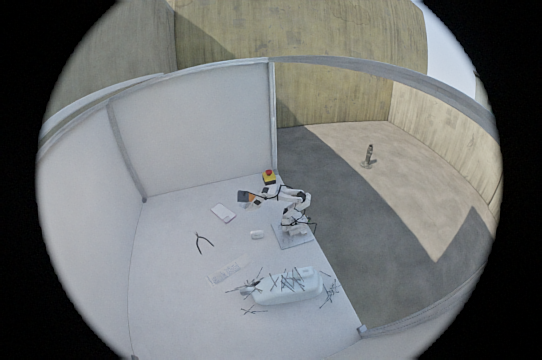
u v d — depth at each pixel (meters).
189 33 2.188
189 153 0.983
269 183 1.103
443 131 2.697
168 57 1.928
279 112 3.730
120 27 0.515
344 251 1.548
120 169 0.766
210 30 2.284
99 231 0.472
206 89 0.804
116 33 0.505
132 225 0.788
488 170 1.338
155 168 0.958
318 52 3.059
